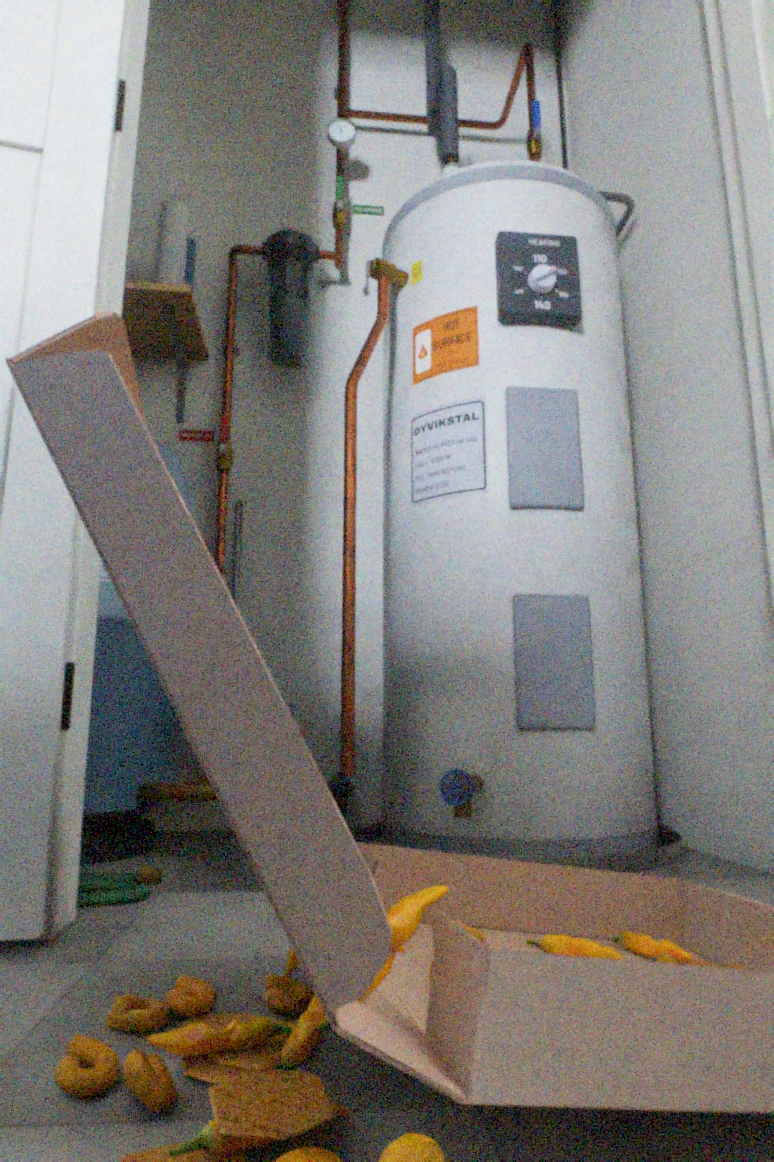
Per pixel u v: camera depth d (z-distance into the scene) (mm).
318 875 326
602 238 1427
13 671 766
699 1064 357
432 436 1326
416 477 1340
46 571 794
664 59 1499
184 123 1956
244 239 1908
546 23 2157
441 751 1214
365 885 323
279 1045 489
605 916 717
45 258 856
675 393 1441
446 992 383
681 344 1420
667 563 1463
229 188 1932
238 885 1043
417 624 1290
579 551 1242
